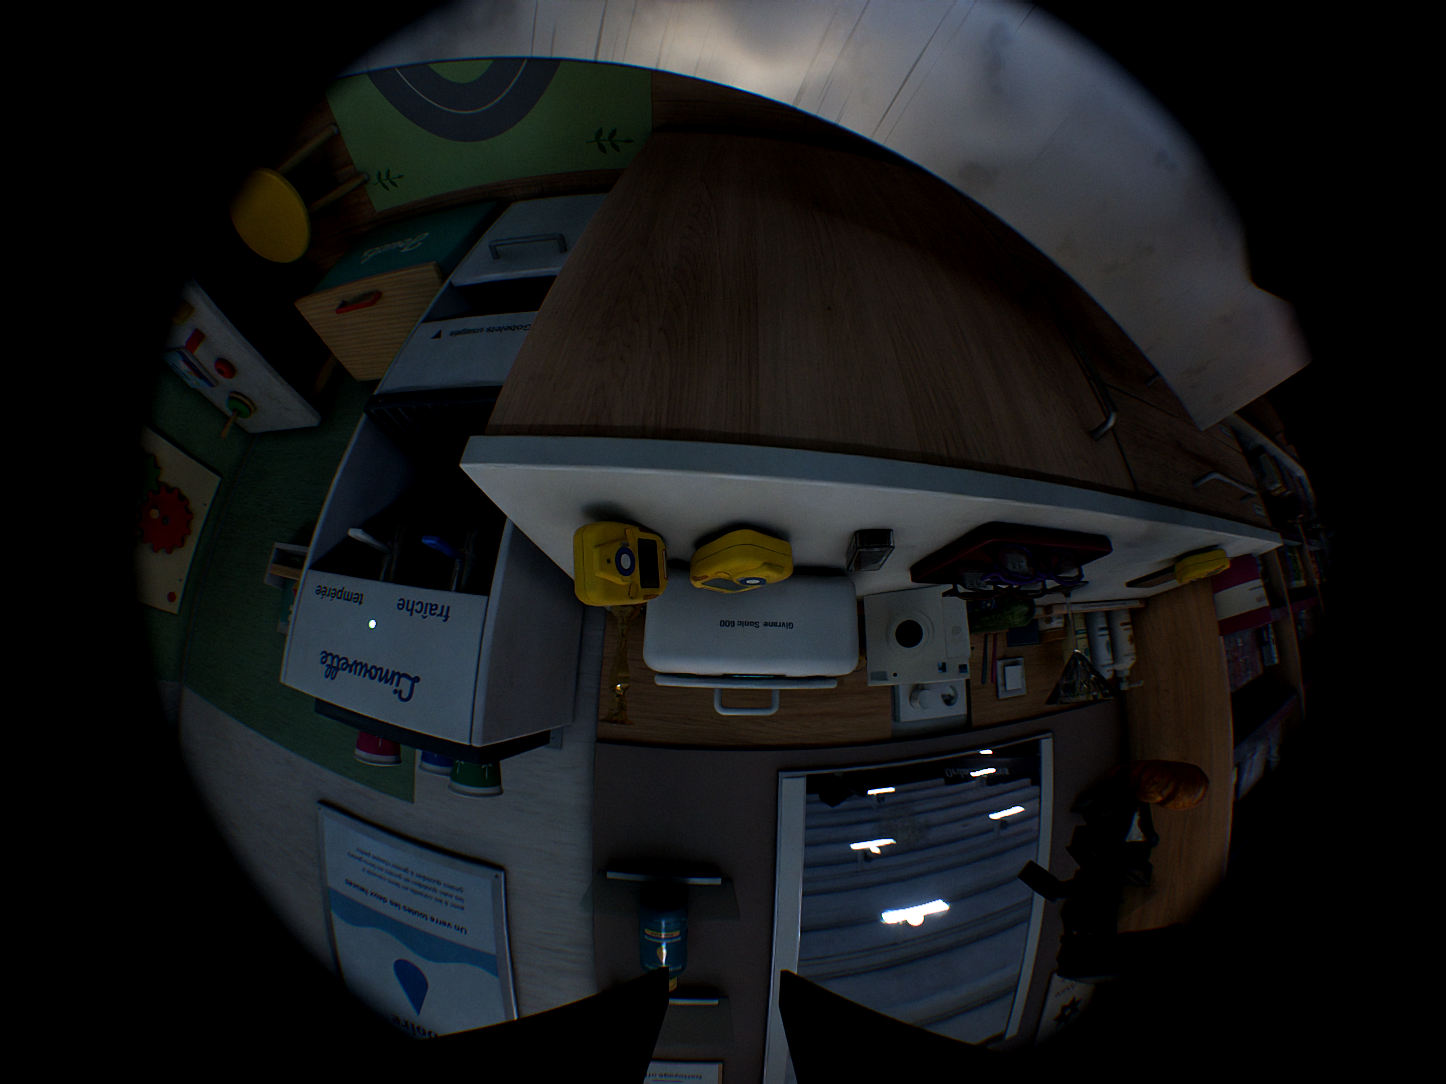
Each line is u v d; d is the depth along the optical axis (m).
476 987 0.344
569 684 0.571
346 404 0.798
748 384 0.274
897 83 0.105
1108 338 0.405
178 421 0.423
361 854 0.411
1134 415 0.338
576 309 0.294
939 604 0.447
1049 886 0.244
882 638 0.471
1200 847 0.314
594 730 0.597
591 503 0.267
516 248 0.578
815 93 0.116
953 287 0.370
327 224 0.583
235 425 0.637
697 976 0.415
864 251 0.375
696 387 0.269
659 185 0.409
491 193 0.670
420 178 0.575
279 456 0.715
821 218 0.400
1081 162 0.111
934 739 0.612
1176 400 0.386
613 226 0.355
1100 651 0.614
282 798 0.413
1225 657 0.455
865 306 0.328
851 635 0.359
